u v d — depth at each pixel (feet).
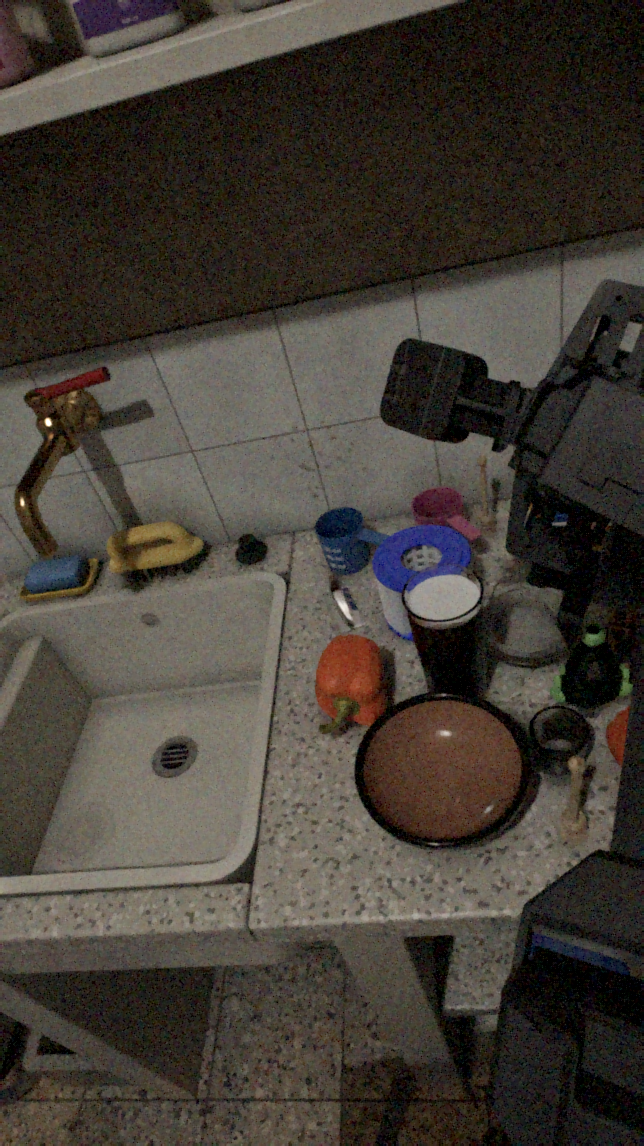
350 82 1.967
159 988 3.807
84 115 2.047
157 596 2.985
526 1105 0.770
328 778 2.144
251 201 2.191
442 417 1.161
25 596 3.124
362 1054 4.038
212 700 3.347
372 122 2.031
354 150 2.083
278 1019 4.273
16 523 3.124
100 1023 3.224
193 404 2.670
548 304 2.353
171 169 2.137
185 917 1.929
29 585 3.105
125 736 3.309
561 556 1.274
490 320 2.399
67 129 2.074
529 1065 0.774
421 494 2.752
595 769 1.965
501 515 2.852
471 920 1.773
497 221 2.203
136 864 2.805
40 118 1.461
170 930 1.917
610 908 0.919
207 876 1.988
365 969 2.357
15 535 3.174
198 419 2.715
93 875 2.075
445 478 2.864
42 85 1.422
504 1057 0.786
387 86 1.970
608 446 0.837
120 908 1.993
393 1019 2.760
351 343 2.476
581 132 2.029
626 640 1.866
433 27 1.875
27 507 2.264
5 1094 4.047
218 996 4.450
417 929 1.830
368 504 2.973
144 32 1.573
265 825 2.077
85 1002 3.132
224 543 3.155
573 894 0.944
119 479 2.932
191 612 3.047
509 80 1.949
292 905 1.884
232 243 2.280
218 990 4.476
